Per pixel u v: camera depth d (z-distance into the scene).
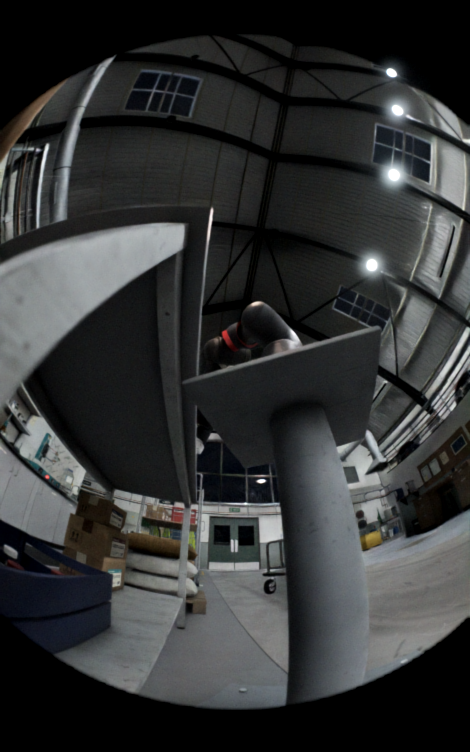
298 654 0.067
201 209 0.254
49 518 1.437
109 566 0.482
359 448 10.386
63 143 1.388
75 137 1.494
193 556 1.140
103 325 0.375
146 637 0.150
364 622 0.081
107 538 0.539
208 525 6.678
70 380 0.473
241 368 0.325
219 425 0.417
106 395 0.507
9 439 1.472
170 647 0.238
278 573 1.497
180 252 0.274
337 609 0.109
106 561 0.473
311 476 0.267
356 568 0.152
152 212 0.250
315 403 0.379
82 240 0.066
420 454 3.500
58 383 0.481
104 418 0.575
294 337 0.642
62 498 1.830
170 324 0.327
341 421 0.421
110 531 0.582
